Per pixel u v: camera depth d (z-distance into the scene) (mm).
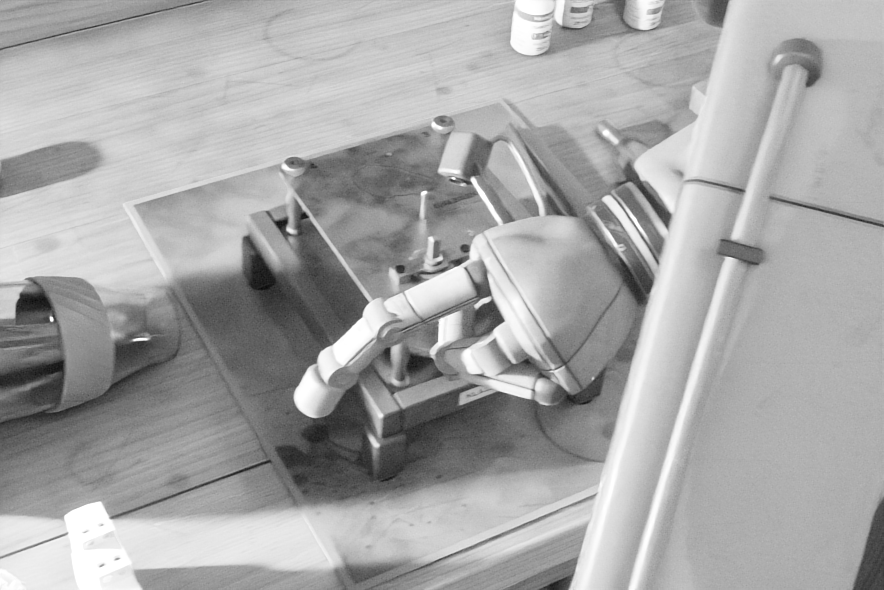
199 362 882
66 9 1115
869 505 353
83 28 1135
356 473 826
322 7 1185
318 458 832
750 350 357
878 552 1514
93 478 810
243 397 862
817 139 354
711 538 358
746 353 357
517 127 1080
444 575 781
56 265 936
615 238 677
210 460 827
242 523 796
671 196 677
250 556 780
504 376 694
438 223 836
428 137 895
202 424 846
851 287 353
